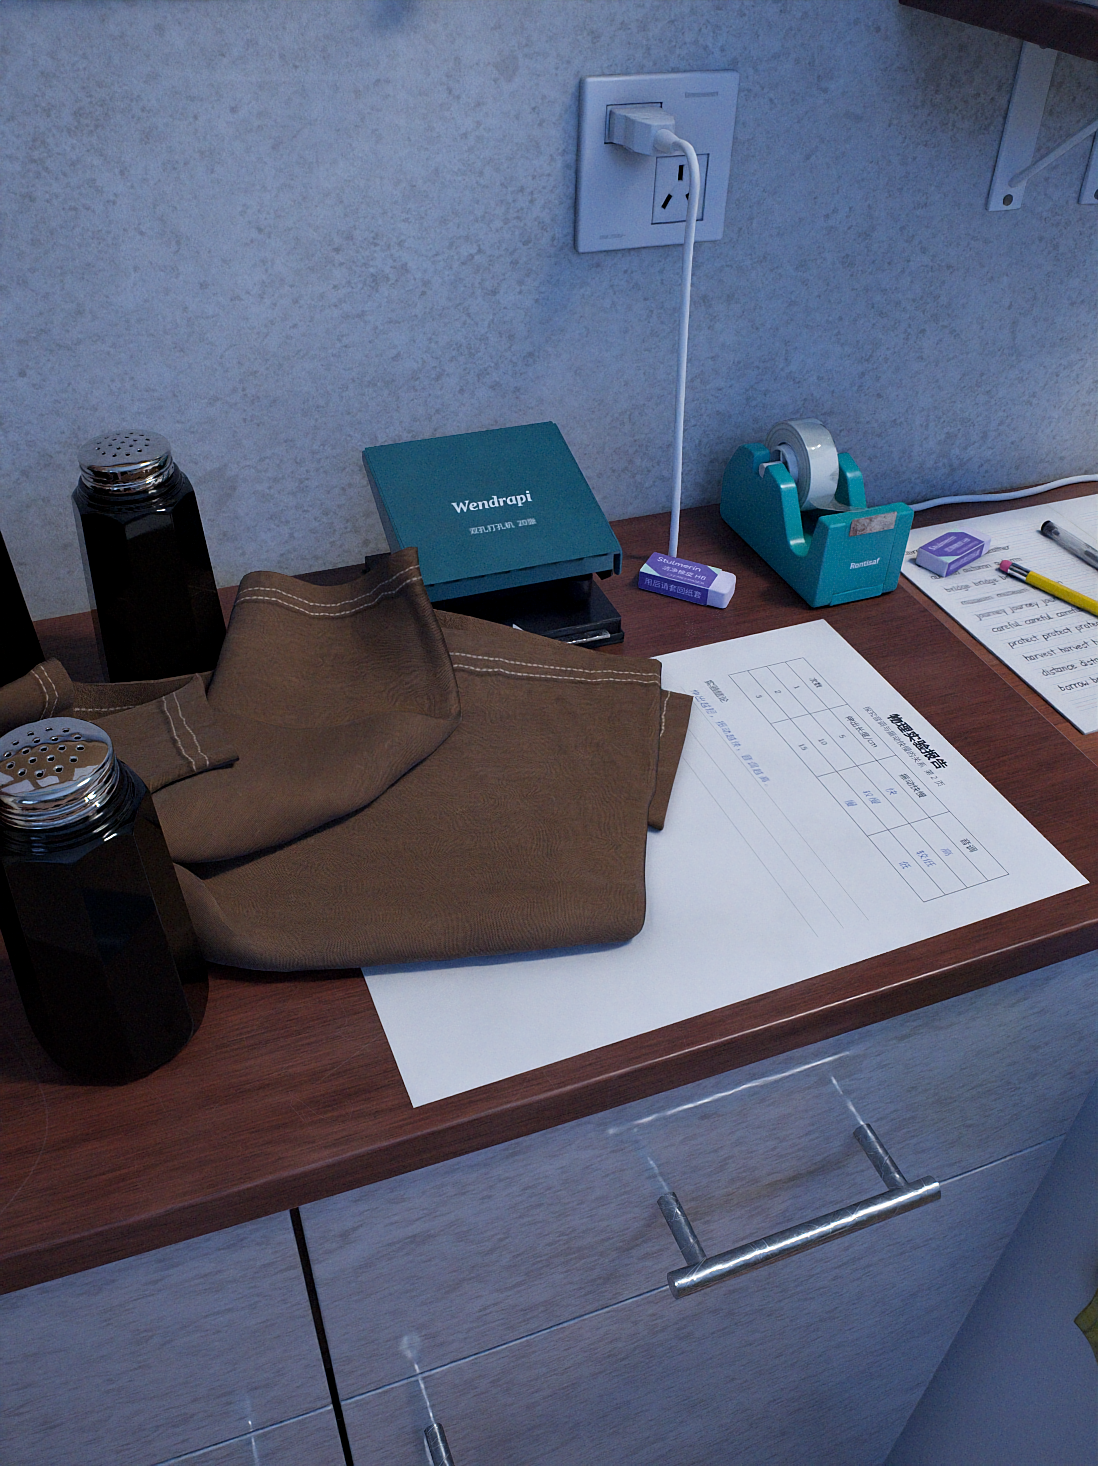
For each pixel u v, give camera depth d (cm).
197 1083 42.4
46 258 55.6
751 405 74.7
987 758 57.2
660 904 49.5
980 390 80.5
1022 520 80.9
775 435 69.4
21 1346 41.1
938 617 71.8
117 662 56.3
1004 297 76.5
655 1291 56.9
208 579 56.4
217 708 55.3
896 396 78.3
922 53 64.6
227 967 46.4
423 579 57.6
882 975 46.9
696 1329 61.5
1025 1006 52.5
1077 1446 74.3
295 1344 47.7
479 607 63.2
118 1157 40.0
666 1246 54.1
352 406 65.5
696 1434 71.9
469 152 59.6
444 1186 44.3
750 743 57.5
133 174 54.8
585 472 73.4
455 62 56.8
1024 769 56.6
